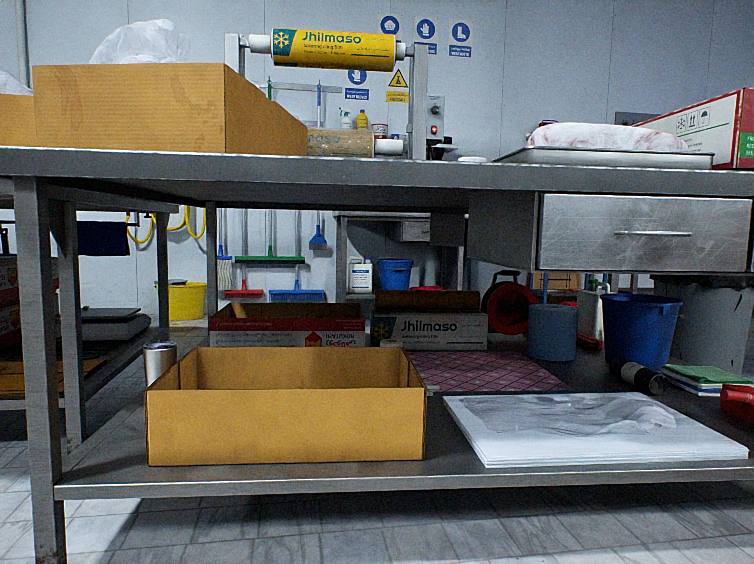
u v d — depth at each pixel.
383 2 4.073
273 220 4.116
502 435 1.188
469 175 0.936
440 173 0.930
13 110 1.179
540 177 0.949
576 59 4.406
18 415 1.892
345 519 1.262
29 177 0.901
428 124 1.851
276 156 0.899
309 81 4.043
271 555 1.119
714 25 4.595
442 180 0.932
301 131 1.425
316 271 4.222
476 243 1.374
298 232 4.161
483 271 3.876
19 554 1.105
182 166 0.886
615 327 1.913
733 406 1.428
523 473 1.060
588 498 1.386
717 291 2.166
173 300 3.780
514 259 1.085
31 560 1.086
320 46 1.834
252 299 4.157
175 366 1.230
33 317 0.928
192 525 1.224
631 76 4.512
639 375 1.625
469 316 2.121
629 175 0.965
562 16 4.341
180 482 0.993
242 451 1.066
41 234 0.922
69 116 0.955
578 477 1.072
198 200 2.275
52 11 3.679
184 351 2.894
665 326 1.845
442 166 0.929
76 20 3.712
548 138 1.027
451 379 1.709
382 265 3.987
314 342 1.984
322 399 1.069
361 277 3.892
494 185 0.942
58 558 0.991
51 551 0.980
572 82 4.423
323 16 4.006
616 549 1.165
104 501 1.321
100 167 0.873
